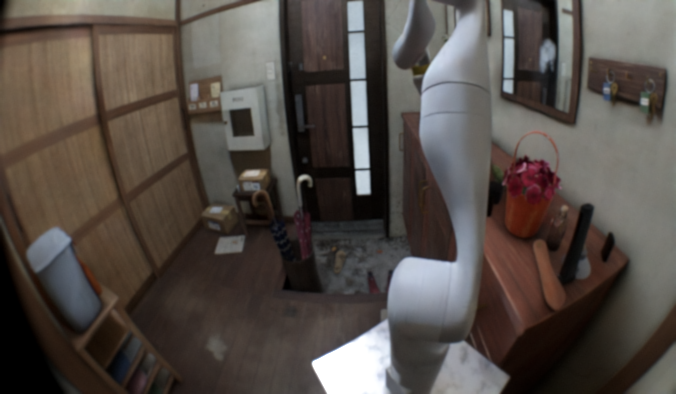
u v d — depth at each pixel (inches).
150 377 14.16
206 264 53.09
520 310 11.30
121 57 34.56
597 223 15.67
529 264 14.82
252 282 50.86
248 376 27.12
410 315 7.72
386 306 46.75
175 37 57.27
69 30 16.53
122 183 34.85
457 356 13.70
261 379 27.32
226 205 73.79
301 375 29.93
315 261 53.81
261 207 73.79
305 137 74.11
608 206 14.40
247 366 29.09
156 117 50.49
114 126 33.34
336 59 68.36
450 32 61.51
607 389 6.43
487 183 8.88
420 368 8.46
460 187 8.65
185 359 24.98
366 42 67.60
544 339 12.02
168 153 55.75
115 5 29.26
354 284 61.21
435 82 9.92
